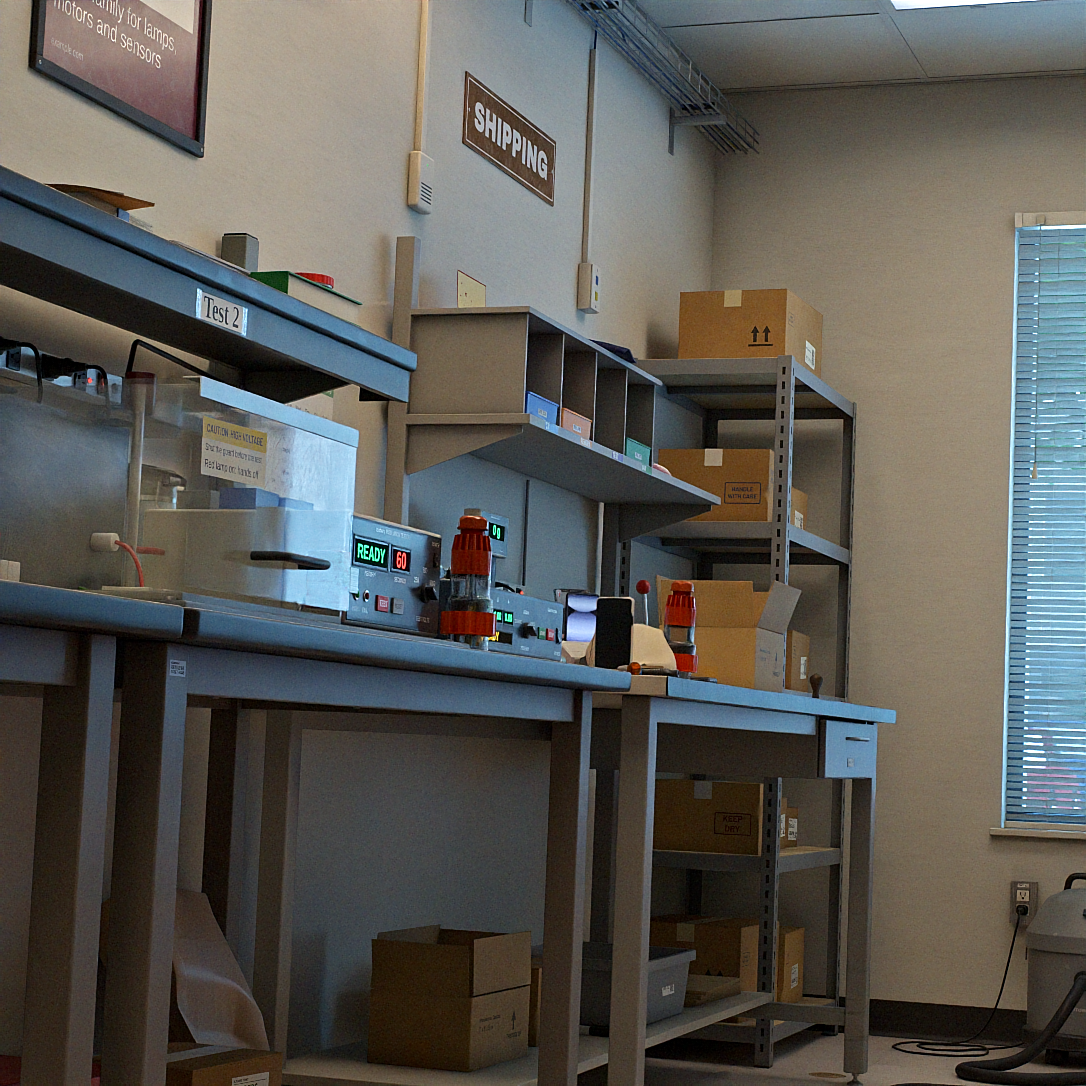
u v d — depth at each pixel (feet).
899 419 22.214
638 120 20.624
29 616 6.684
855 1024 18.332
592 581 19.523
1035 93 22.088
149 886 7.736
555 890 11.922
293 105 13.996
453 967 13.558
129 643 7.848
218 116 13.083
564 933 11.884
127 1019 7.715
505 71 17.431
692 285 22.333
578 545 19.165
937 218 22.281
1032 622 21.574
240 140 13.342
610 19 18.872
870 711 17.740
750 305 20.509
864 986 18.337
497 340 15.082
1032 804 21.460
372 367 12.267
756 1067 19.156
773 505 19.562
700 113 21.429
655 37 21.091
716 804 19.645
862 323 22.422
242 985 12.071
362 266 14.982
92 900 7.358
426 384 15.216
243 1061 10.792
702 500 19.025
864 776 18.058
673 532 19.834
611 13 18.626
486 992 13.719
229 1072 10.682
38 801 7.340
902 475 22.153
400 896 15.681
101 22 11.837
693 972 19.564
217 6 13.059
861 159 22.582
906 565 22.057
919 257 22.302
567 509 18.891
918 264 22.298
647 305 20.939
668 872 21.759
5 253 10.006
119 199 9.925
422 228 15.928
